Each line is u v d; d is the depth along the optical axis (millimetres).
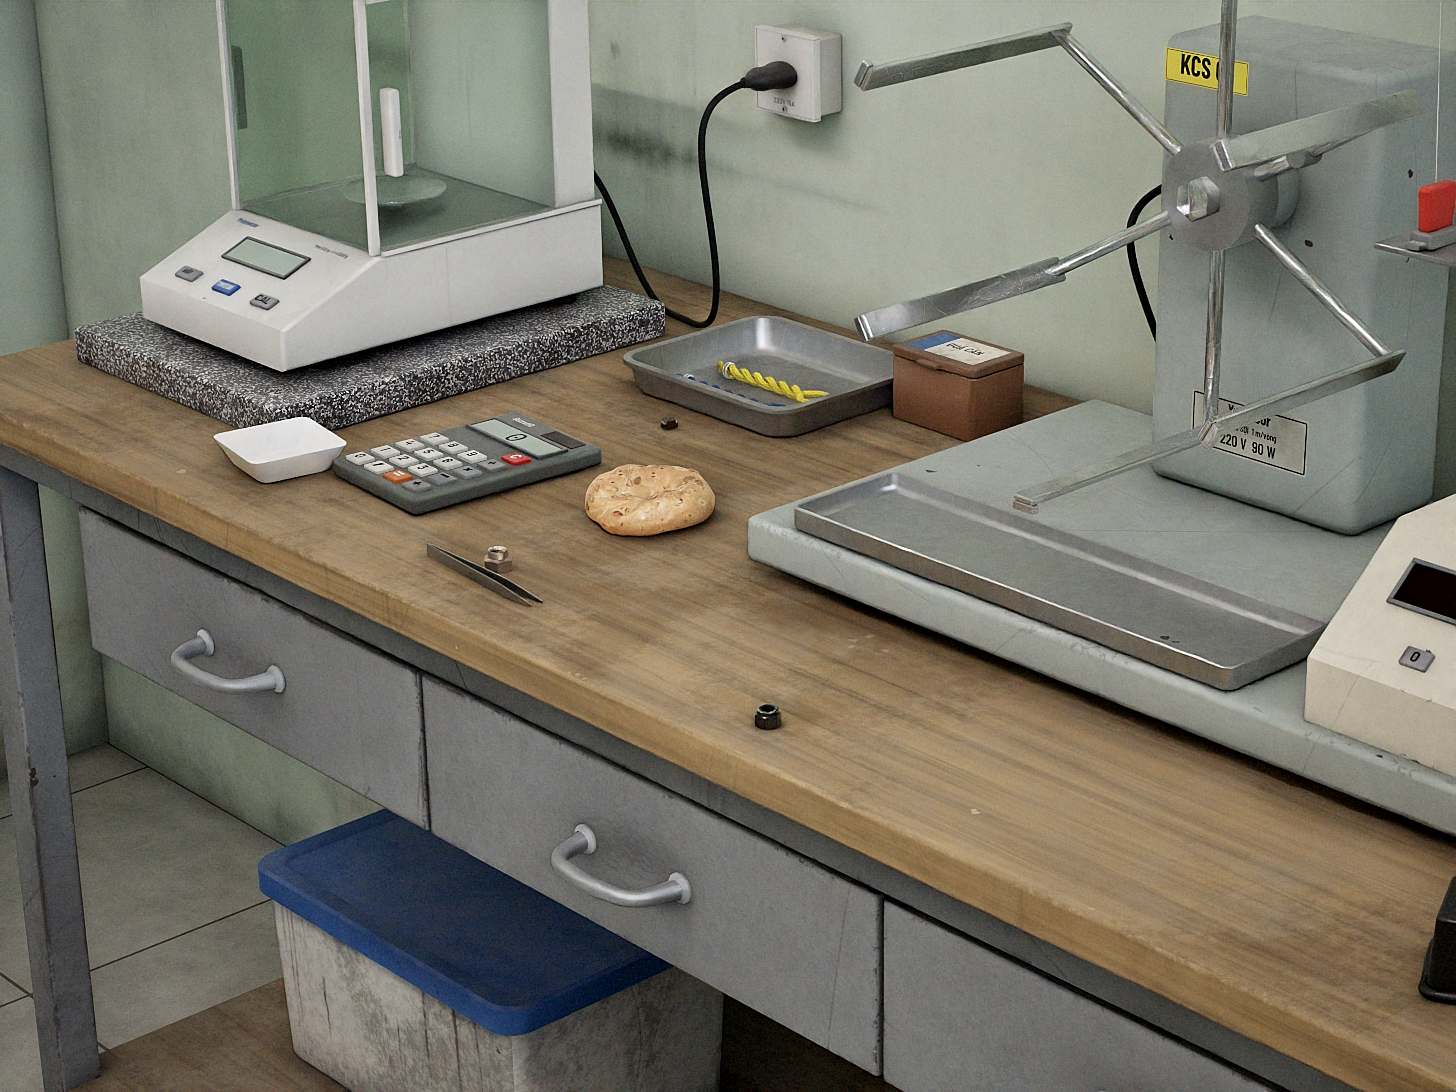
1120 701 1865
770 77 2530
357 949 2646
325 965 2718
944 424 2366
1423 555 1756
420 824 2191
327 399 2388
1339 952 1608
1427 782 1702
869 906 1832
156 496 2298
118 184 3502
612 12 2761
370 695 2195
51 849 2686
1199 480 2114
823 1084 2760
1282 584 1961
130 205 3494
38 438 2416
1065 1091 1743
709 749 1864
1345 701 1743
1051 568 1982
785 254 2672
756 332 2560
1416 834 1732
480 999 2519
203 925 3439
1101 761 1826
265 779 3612
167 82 3363
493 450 2305
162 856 3597
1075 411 2281
